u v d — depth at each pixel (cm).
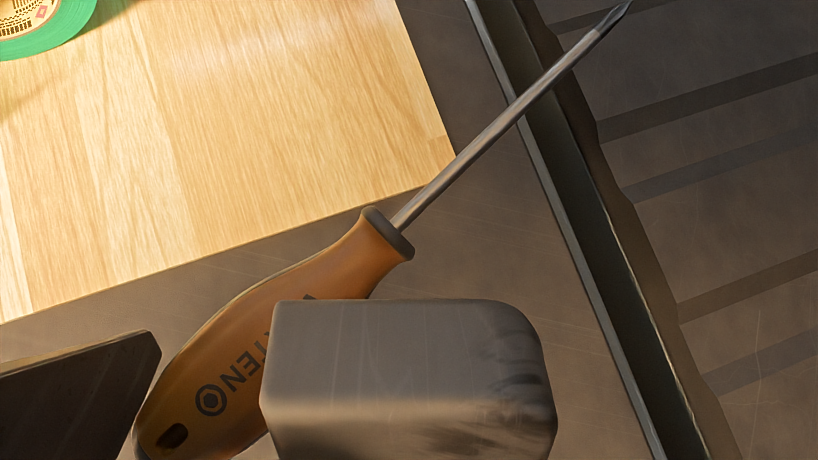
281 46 30.4
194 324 27.2
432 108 30.0
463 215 29.1
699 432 30.4
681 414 31.8
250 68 30.0
